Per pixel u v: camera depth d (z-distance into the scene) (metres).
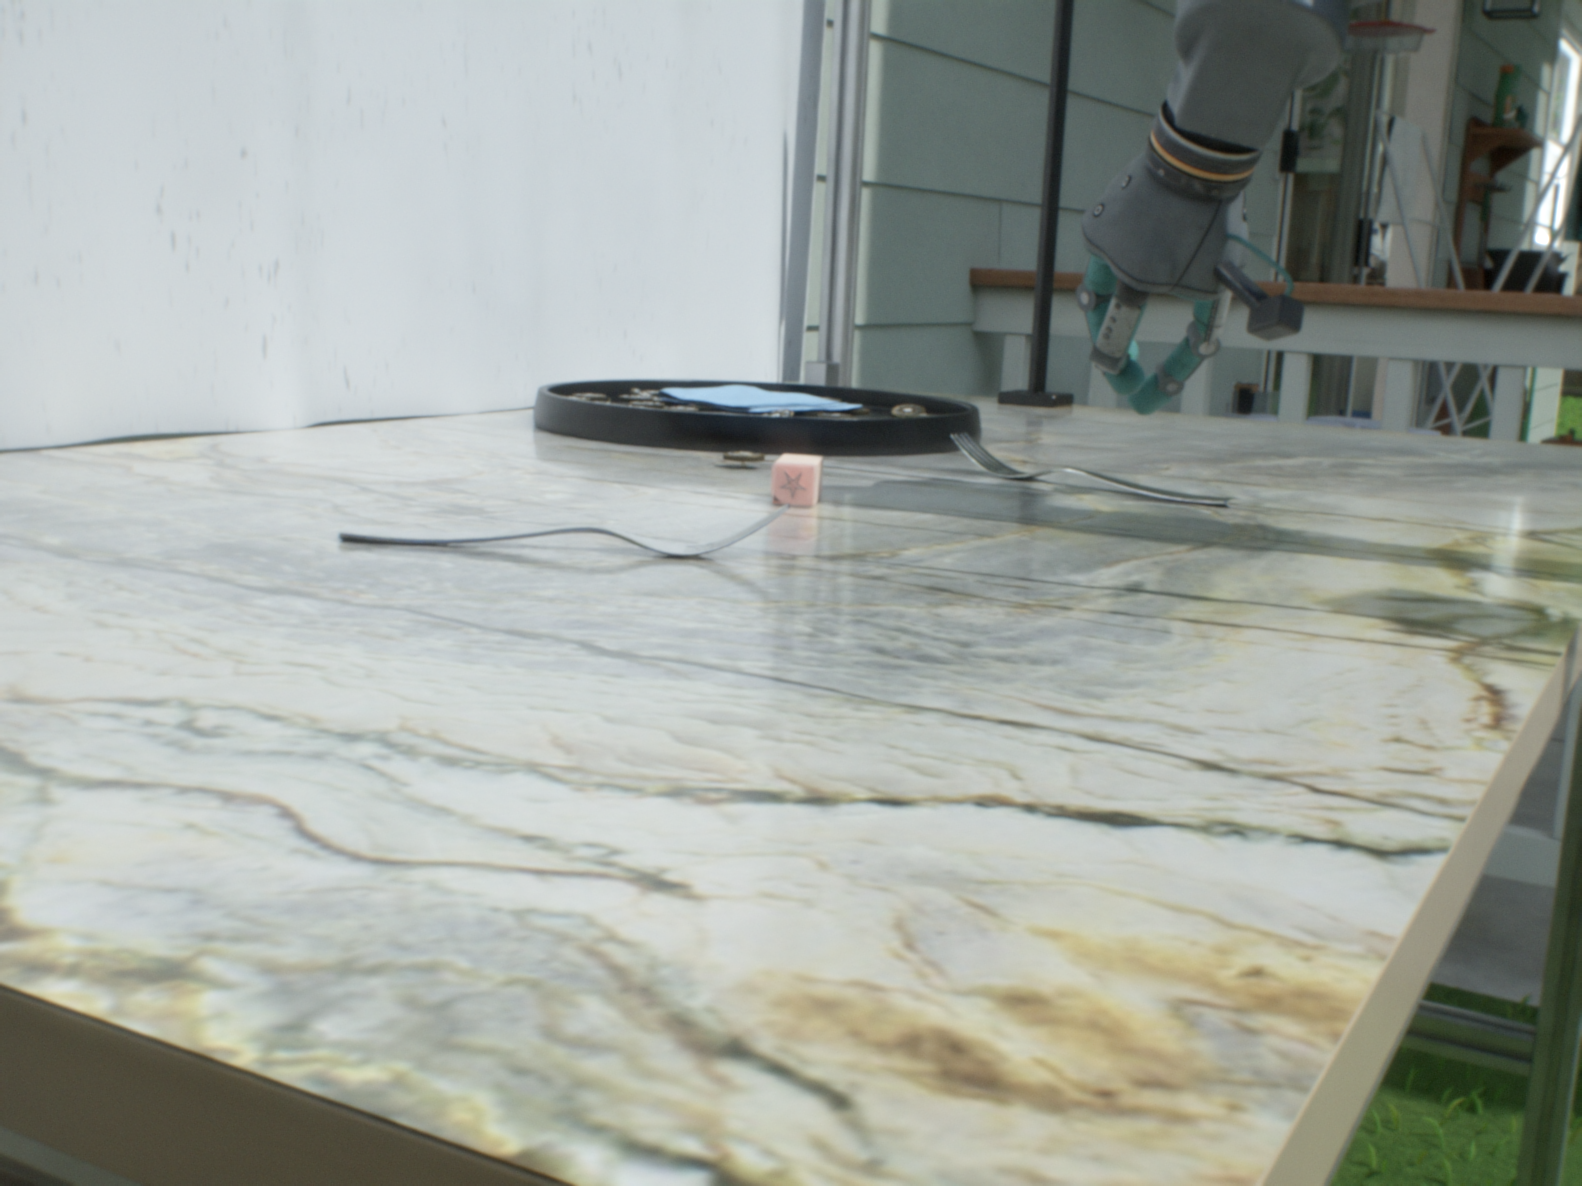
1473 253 6.137
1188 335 1.036
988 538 0.879
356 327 1.307
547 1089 0.281
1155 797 0.455
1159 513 1.001
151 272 1.143
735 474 1.091
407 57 1.306
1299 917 0.373
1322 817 0.444
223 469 1.004
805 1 1.846
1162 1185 0.261
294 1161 0.281
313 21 1.230
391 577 0.704
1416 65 5.405
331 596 0.661
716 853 0.396
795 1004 0.318
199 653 0.562
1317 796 0.462
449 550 0.773
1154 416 1.696
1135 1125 0.279
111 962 0.322
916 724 0.516
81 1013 0.303
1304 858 0.412
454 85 1.342
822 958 0.340
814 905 0.367
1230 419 1.703
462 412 1.396
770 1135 0.270
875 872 0.389
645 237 1.621
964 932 0.356
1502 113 5.655
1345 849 0.420
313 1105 0.277
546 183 1.489
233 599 0.648
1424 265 5.477
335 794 0.426
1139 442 1.424
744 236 1.766
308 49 1.226
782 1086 0.286
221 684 0.525
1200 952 0.351
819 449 1.210
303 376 1.244
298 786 0.431
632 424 1.224
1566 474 1.327
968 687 0.565
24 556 0.713
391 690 0.527
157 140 1.130
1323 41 0.852
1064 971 0.339
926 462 1.207
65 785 0.423
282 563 0.724
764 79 1.750
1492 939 2.478
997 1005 0.322
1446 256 5.692
